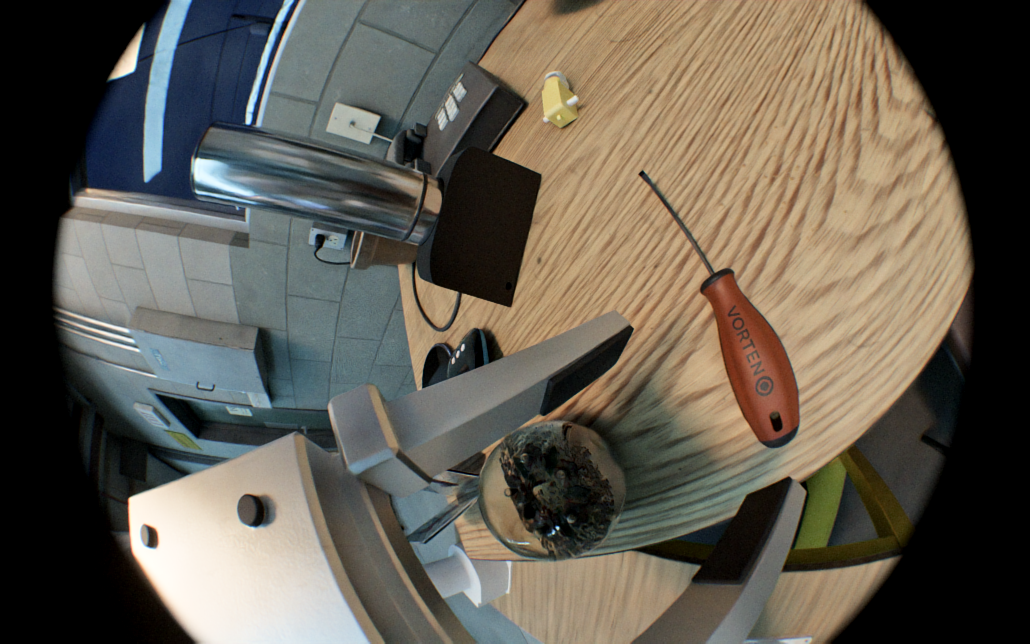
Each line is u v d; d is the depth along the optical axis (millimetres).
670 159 127
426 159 335
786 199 78
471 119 241
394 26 333
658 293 130
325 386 1156
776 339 70
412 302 409
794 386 61
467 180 173
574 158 186
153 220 294
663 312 127
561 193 193
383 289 874
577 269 174
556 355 65
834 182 56
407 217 158
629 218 147
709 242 110
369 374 1219
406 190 151
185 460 1014
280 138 98
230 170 82
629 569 224
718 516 80
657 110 133
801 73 55
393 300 930
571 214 183
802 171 69
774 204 83
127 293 281
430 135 351
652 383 125
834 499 202
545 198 206
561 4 224
